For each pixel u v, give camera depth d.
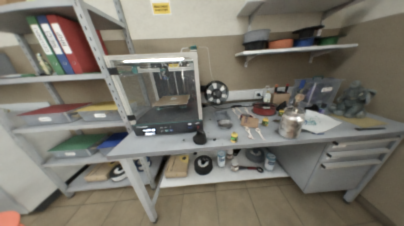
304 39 0.862
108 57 0.510
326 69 1.126
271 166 1.045
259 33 0.788
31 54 0.927
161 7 0.868
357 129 0.639
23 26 0.740
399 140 0.672
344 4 0.809
